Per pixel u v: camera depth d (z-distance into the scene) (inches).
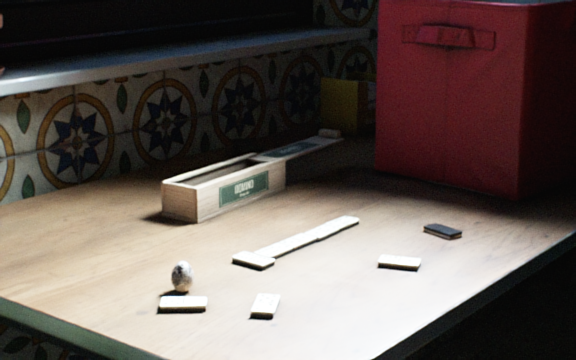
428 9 56.23
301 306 39.64
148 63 62.13
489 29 53.71
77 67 58.96
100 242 47.86
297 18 83.77
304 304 39.85
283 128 76.84
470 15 54.40
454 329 107.51
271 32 78.65
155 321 38.17
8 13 60.70
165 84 65.59
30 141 57.40
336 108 73.12
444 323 39.16
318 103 80.09
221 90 70.23
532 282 123.55
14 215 52.44
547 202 54.57
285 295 40.84
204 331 37.21
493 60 53.83
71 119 59.61
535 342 105.86
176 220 51.44
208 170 54.46
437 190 57.16
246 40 73.03
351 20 83.12
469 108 55.65
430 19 56.29
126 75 60.81
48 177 58.90
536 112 54.11
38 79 55.45
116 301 40.24
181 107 67.19
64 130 59.31
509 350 103.87
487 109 54.75
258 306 38.83
